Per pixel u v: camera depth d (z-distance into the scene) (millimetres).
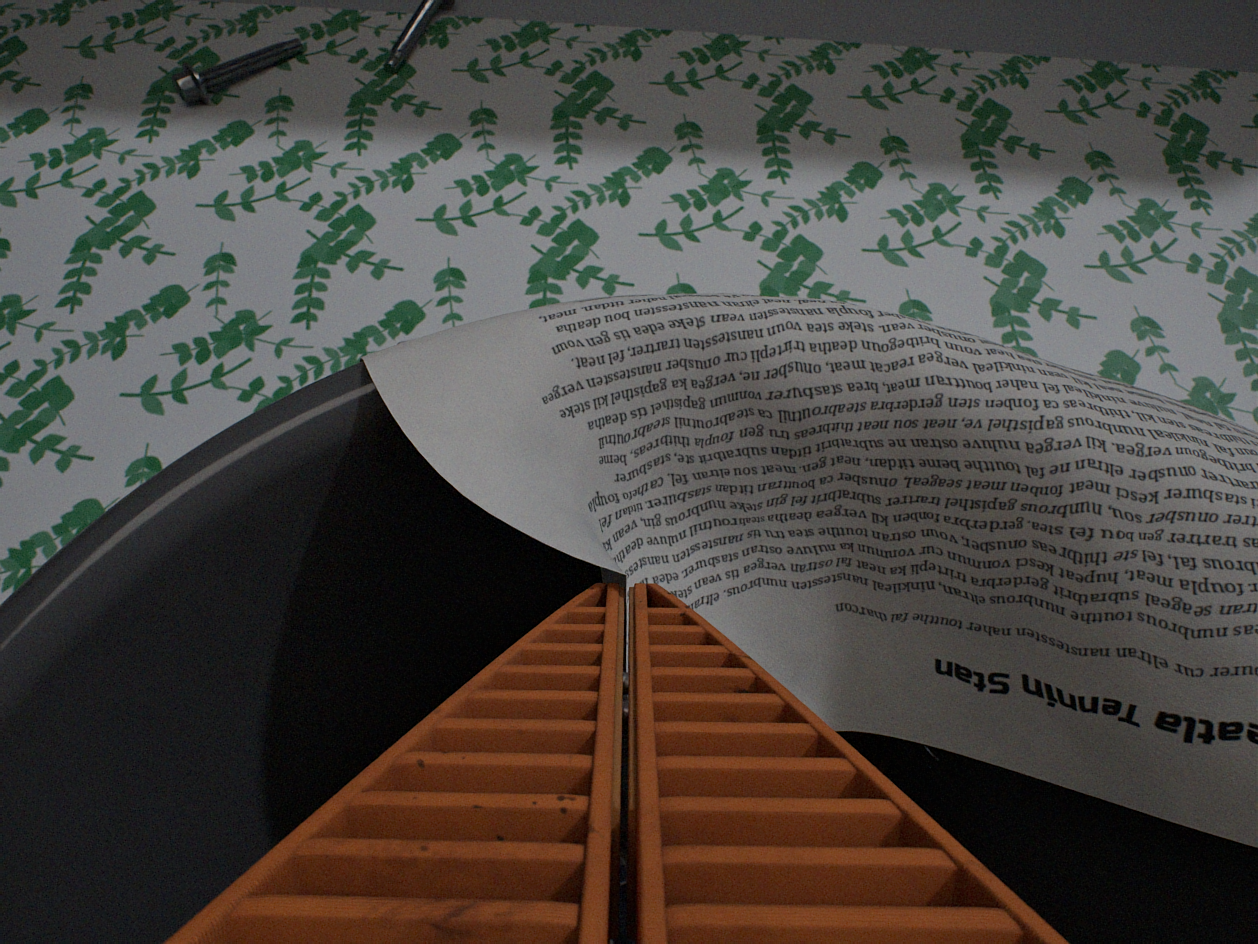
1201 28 636
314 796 267
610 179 545
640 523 206
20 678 156
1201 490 176
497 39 606
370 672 257
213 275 501
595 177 545
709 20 624
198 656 194
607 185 542
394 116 567
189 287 496
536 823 90
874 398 193
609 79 589
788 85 591
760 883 81
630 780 96
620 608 151
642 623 142
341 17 614
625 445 200
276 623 210
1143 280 517
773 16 628
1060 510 184
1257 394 480
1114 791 192
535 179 543
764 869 81
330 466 187
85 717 172
